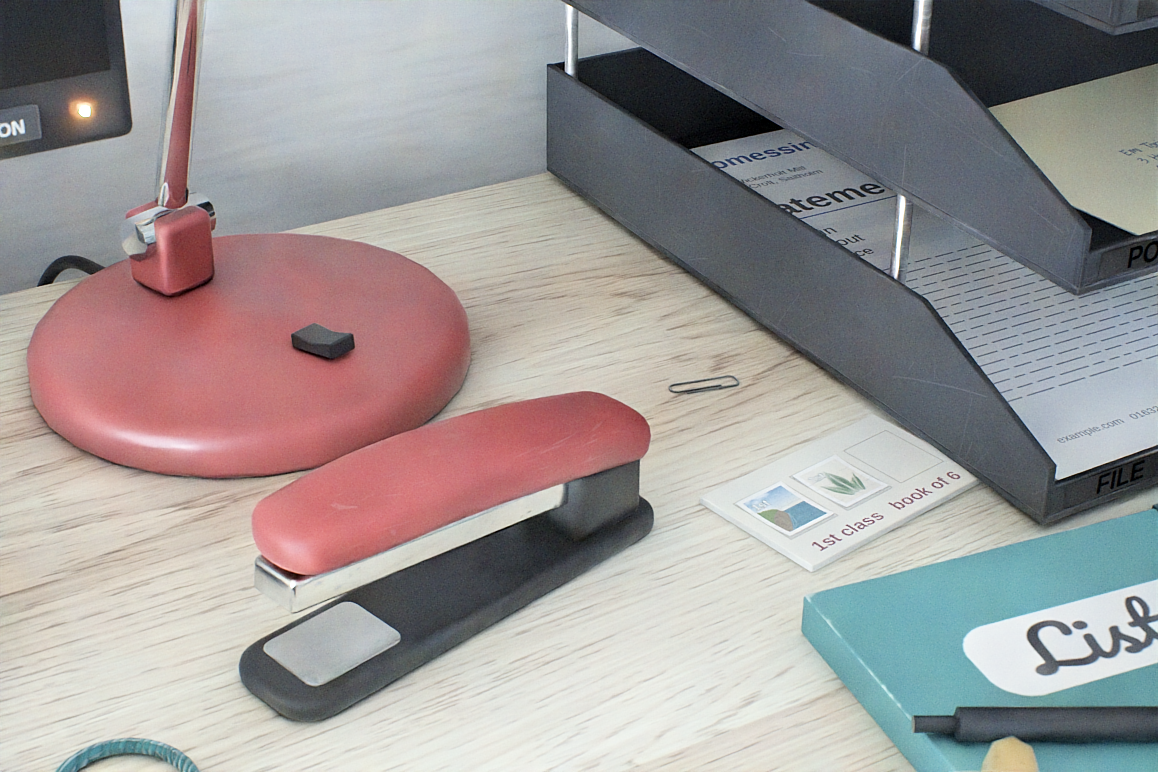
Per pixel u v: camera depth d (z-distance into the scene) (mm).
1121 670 542
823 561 609
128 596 593
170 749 524
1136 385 695
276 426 649
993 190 606
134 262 727
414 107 885
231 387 667
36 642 572
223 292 726
